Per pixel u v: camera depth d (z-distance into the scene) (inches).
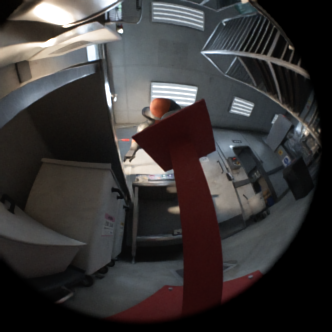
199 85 87.04
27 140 20.09
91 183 18.97
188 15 38.96
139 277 11.43
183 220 8.98
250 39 9.39
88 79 16.51
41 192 16.04
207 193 9.37
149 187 46.55
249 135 108.21
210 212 7.82
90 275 6.80
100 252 11.96
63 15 4.01
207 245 5.59
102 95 18.94
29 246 2.12
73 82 16.56
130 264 20.29
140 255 32.84
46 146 28.63
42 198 15.08
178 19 43.79
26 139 19.68
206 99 96.16
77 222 13.13
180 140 16.92
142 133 17.13
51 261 3.35
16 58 7.08
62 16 4.12
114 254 19.02
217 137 104.40
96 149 29.49
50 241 4.60
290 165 13.88
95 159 32.78
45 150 28.08
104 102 19.98
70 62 34.10
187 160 13.82
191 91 89.55
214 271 3.03
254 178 83.61
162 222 49.41
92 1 3.68
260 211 28.67
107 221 17.89
